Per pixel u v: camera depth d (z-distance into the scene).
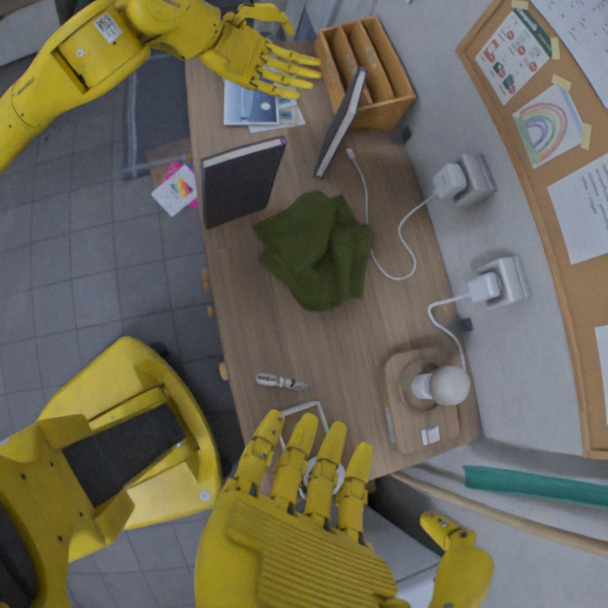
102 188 1.433
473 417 0.682
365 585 0.115
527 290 0.519
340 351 0.647
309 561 0.117
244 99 0.689
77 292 1.337
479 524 0.712
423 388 0.597
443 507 0.864
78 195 1.401
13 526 0.218
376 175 0.730
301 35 1.489
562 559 0.457
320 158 0.666
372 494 1.379
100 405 0.955
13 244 1.289
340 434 0.237
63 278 1.331
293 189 0.683
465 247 0.658
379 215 0.713
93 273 1.367
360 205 0.708
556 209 0.428
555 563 0.472
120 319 1.364
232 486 0.162
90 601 1.066
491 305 0.554
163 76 1.584
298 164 0.696
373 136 0.749
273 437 0.210
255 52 0.426
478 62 0.477
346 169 0.717
